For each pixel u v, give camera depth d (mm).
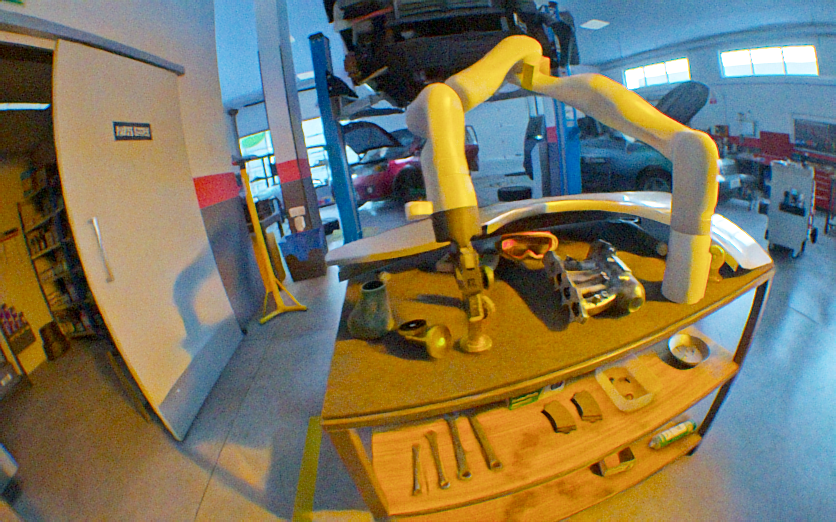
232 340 2020
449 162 442
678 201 420
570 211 1000
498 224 665
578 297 485
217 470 1030
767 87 3079
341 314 676
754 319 509
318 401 1483
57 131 630
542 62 573
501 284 694
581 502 664
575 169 3440
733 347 1087
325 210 8165
